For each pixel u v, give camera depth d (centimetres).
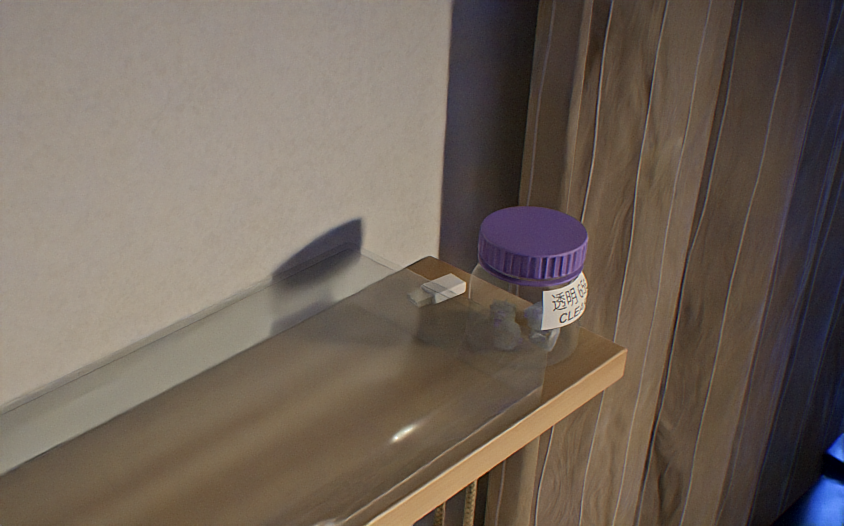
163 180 62.8
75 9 54.8
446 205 81.8
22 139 55.6
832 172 101.9
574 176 81.1
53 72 55.3
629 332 89.3
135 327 65.6
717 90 82.4
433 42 73.8
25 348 60.8
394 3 69.9
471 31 76.0
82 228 60.2
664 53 77.1
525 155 78.0
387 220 77.8
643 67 77.2
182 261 66.1
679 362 100.1
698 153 84.1
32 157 56.4
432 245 82.5
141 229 63.1
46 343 61.6
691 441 104.7
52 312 61.1
